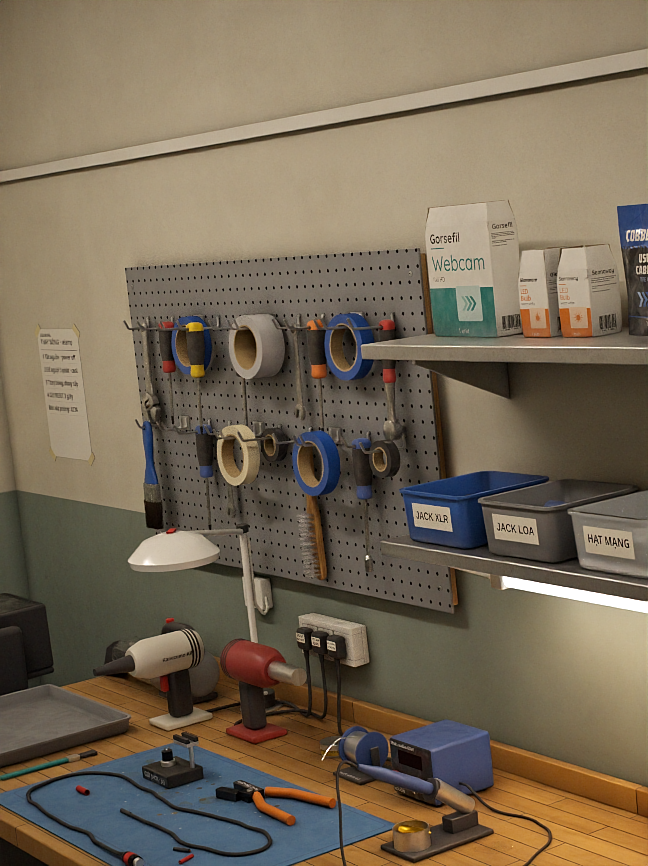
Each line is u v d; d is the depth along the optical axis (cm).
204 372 327.7
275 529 325.3
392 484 291.8
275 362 310.9
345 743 284.7
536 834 250.8
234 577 345.8
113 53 353.3
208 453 337.4
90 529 397.1
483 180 263.9
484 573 265.1
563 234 251.1
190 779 289.1
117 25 350.1
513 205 259.1
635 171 237.3
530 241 257.2
